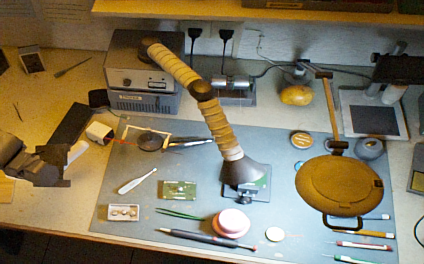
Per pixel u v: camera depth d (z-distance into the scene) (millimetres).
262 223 1193
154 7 1134
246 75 1493
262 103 1419
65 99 1551
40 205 1327
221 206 1239
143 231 1231
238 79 1404
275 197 1230
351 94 1370
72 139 1423
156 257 1930
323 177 947
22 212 1323
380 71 1129
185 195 1262
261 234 1176
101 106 1456
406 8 981
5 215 1325
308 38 1395
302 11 1050
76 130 1441
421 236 1111
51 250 2021
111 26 1541
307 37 1392
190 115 1434
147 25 1499
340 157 974
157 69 1253
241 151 1097
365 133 1285
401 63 1103
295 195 1224
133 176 1335
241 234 1161
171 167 1333
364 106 1338
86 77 1595
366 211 905
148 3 1147
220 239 1168
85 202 1311
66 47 1695
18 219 1311
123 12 1141
